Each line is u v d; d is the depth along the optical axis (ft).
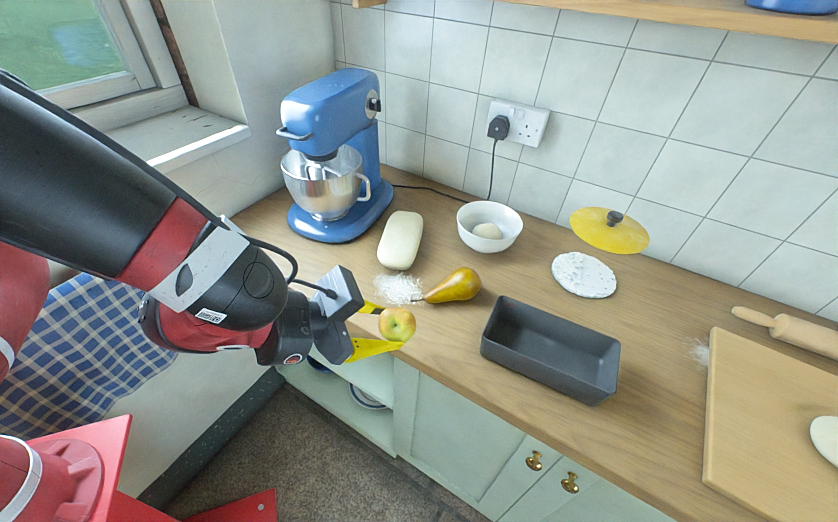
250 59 2.897
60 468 1.760
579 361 2.308
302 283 1.437
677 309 2.678
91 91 2.810
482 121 3.205
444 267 2.920
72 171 0.712
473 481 3.424
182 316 1.057
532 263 2.992
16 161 0.657
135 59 2.969
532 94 2.851
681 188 2.675
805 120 2.126
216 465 4.460
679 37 2.208
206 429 4.229
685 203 2.719
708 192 2.598
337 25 3.425
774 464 1.845
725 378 2.197
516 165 3.275
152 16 2.888
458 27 2.857
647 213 2.908
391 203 3.564
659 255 3.053
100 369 2.505
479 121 3.220
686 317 2.624
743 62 2.124
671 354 2.387
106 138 0.738
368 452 4.640
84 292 2.239
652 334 2.501
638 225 2.570
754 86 2.157
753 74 2.130
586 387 1.989
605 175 2.911
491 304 2.650
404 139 3.783
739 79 2.174
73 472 1.803
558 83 2.708
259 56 2.951
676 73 2.313
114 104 2.902
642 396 2.161
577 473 2.278
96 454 1.913
